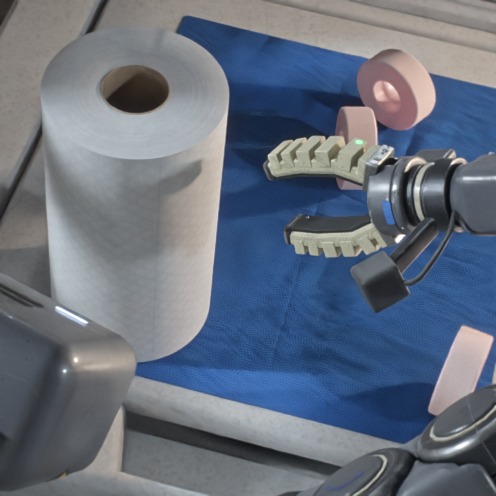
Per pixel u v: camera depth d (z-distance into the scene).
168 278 0.989
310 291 1.116
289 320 1.096
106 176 0.897
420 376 1.073
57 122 0.896
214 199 0.971
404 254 0.818
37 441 0.407
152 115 0.907
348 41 1.307
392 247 1.152
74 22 1.299
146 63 0.936
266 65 1.276
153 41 0.950
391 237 0.889
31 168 1.178
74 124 0.896
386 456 0.586
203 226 0.975
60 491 1.017
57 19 1.300
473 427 0.559
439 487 0.554
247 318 1.095
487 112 1.260
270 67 1.275
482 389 0.592
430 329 1.102
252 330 1.088
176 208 0.931
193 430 1.096
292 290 1.114
